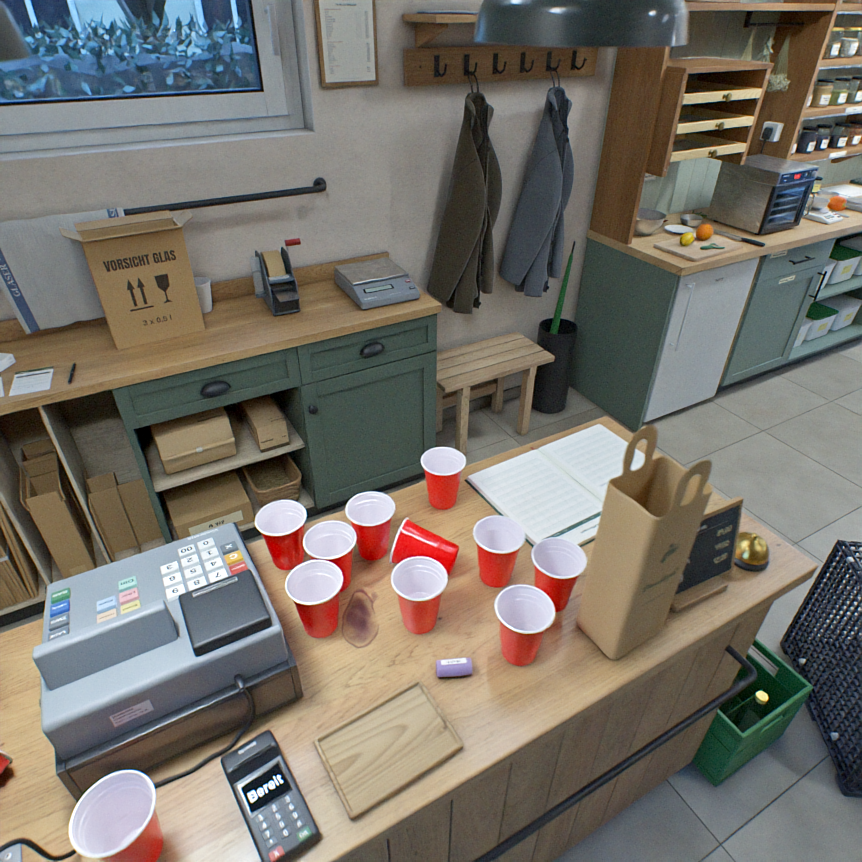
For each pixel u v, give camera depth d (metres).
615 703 1.139
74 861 0.792
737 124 2.687
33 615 2.208
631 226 2.819
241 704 0.905
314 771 0.886
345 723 0.933
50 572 2.206
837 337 3.830
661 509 0.998
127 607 0.924
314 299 2.328
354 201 2.390
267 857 0.778
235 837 0.816
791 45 2.949
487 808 1.085
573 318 3.357
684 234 2.791
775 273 3.047
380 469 2.615
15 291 1.912
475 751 0.911
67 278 1.962
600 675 1.015
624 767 1.101
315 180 2.268
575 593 1.156
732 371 3.332
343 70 2.114
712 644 1.253
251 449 2.345
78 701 0.790
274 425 2.290
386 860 0.979
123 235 1.782
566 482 1.403
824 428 3.217
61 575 2.223
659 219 3.007
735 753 1.623
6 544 2.050
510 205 2.765
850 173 3.929
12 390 1.774
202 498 2.407
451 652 1.049
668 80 2.470
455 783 0.874
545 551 1.121
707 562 1.147
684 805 1.703
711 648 1.264
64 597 0.968
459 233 2.535
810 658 1.941
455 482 1.296
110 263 1.844
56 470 2.156
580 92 2.643
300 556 1.194
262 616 0.876
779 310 3.263
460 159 2.405
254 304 2.286
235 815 0.838
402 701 0.970
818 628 1.907
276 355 2.078
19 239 1.840
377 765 0.889
